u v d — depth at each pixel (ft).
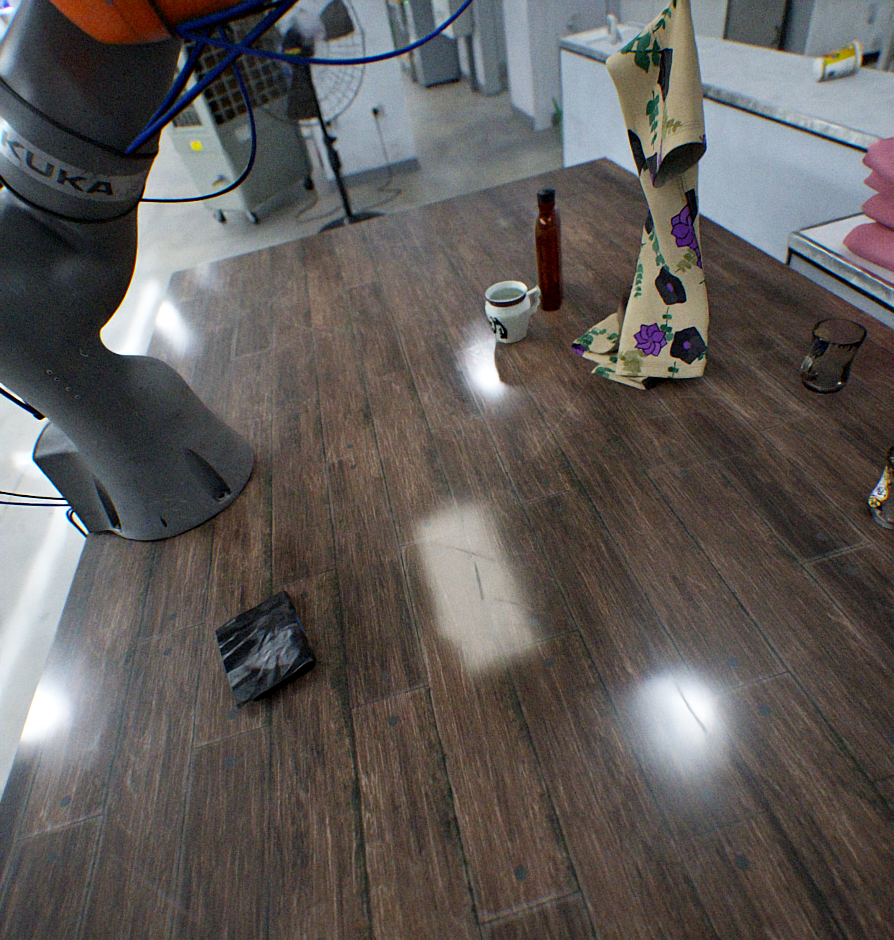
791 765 1.659
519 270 4.163
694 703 1.827
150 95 1.721
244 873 1.705
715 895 1.482
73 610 2.566
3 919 1.730
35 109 1.576
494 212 5.029
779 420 2.646
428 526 2.556
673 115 2.133
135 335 11.343
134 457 2.582
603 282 3.829
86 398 2.325
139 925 1.657
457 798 1.750
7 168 1.712
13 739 5.428
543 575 2.268
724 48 7.621
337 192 15.605
